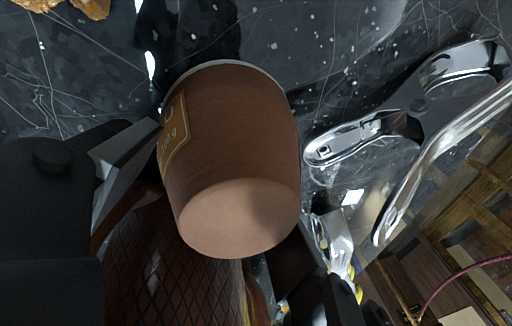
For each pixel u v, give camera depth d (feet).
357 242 0.846
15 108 0.235
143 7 0.211
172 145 0.199
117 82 0.253
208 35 0.247
